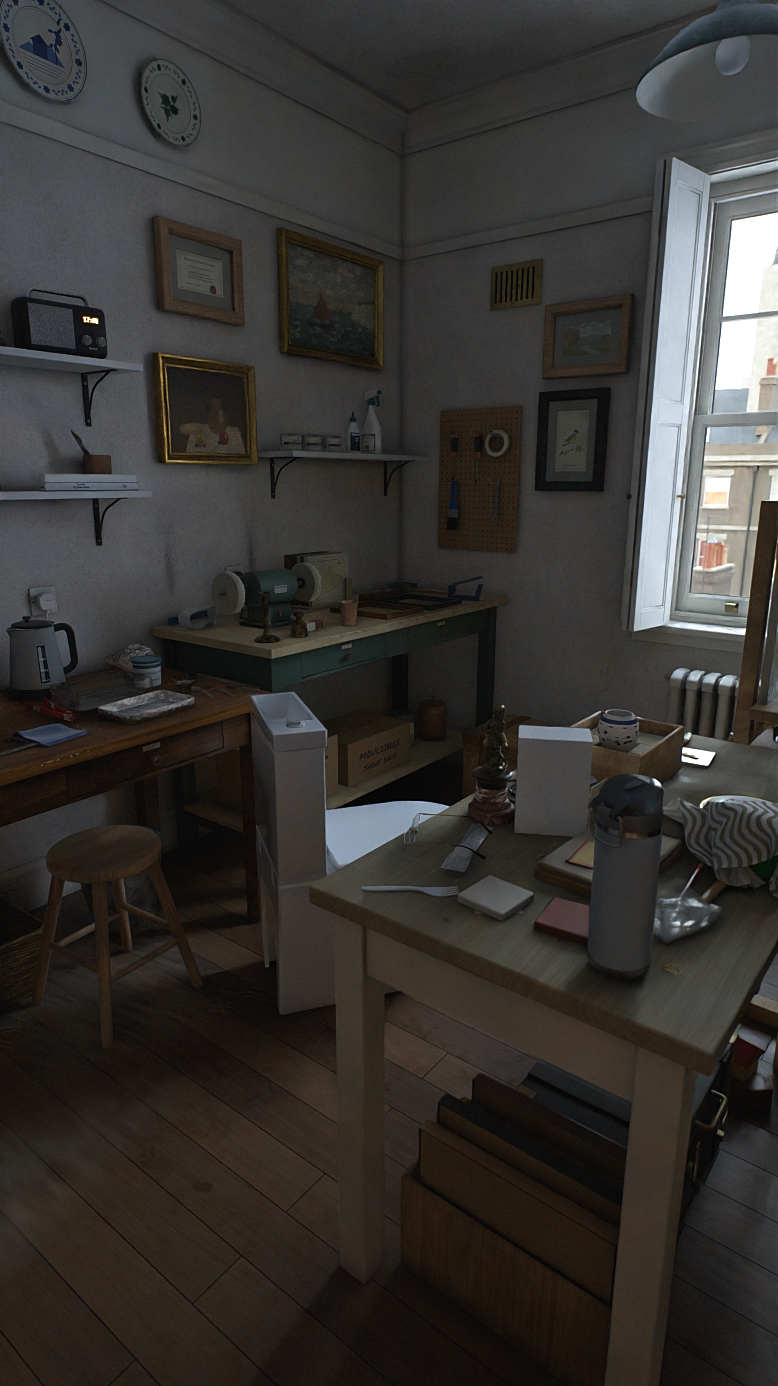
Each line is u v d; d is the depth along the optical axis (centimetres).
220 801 303.3
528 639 363.6
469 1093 187.8
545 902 120.7
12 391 236.8
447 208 345.5
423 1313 138.3
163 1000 221.0
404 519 392.7
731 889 124.7
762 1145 173.3
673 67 174.0
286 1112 182.1
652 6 261.9
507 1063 197.5
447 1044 204.0
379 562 386.5
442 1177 137.6
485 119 324.9
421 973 119.8
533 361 335.5
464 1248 135.7
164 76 257.5
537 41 283.0
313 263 319.9
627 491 322.1
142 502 277.7
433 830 145.3
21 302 223.8
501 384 346.5
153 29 253.3
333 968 214.3
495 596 363.6
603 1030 97.1
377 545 383.2
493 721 146.2
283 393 320.7
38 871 267.1
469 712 392.1
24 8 221.4
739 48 162.0
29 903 265.9
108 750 200.0
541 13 266.0
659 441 292.3
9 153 225.7
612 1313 109.1
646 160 293.2
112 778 207.5
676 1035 91.9
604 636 340.7
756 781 169.2
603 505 329.4
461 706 394.3
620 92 293.9
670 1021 94.3
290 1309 138.9
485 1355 131.7
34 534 249.1
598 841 99.5
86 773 201.2
